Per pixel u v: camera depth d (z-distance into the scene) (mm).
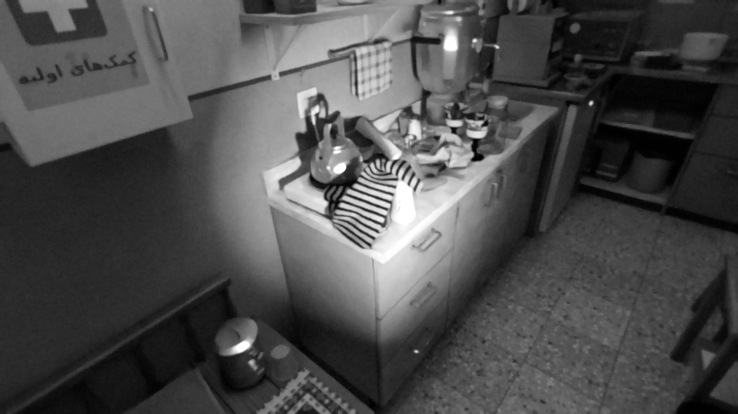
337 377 1532
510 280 2025
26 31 583
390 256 977
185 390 1046
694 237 2256
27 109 613
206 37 927
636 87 2759
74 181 812
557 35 1864
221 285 1141
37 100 619
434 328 1516
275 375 1136
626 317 1780
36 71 607
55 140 654
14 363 836
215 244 1142
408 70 1612
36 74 608
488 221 1610
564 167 2099
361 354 1288
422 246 1172
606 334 1705
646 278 1989
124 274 960
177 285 1087
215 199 1092
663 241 2239
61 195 803
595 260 2126
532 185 1998
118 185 882
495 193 1440
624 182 2649
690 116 2299
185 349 1182
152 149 914
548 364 1592
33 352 858
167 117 785
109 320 968
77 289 886
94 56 658
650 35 2605
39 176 764
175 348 1152
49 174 775
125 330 992
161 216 985
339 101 1353
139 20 692
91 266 893
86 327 930
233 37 979
